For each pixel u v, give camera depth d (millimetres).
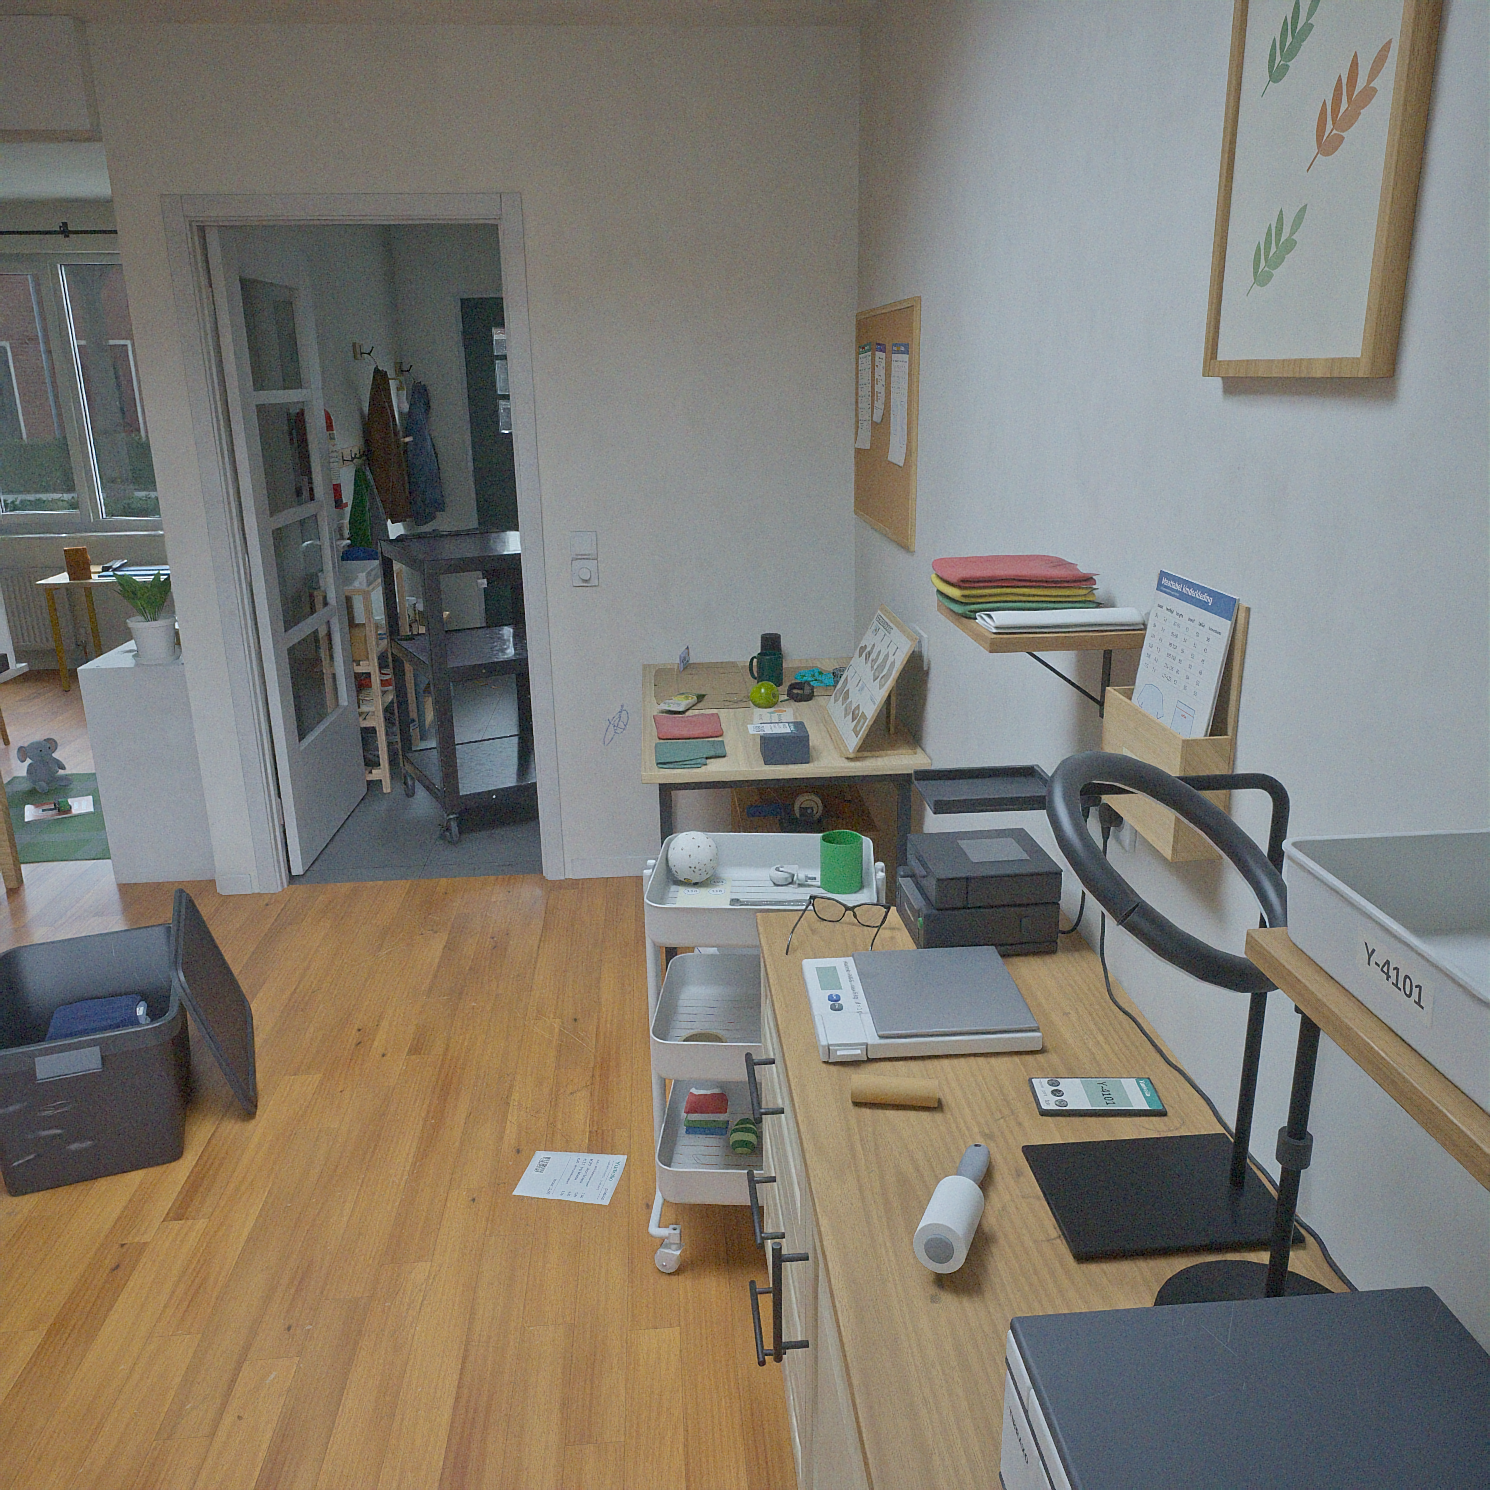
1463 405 978
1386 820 1103
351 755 4848
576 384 3723
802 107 3551
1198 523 1459
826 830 3478
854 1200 1312
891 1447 1010
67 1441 1991
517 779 4609
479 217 3566
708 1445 1965
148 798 4124
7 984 2883
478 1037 3189
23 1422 2029
